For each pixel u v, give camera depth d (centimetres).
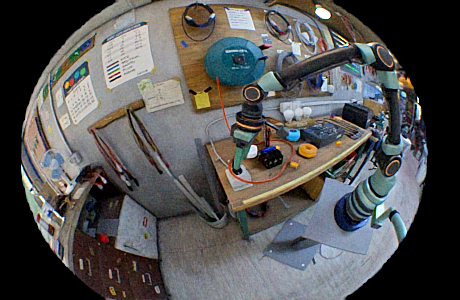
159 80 49.3
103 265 17.0
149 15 18.2
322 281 25.4
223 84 58.5
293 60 52.6
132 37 26.3
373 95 104.9
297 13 25.1
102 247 27.9
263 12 28.3
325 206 33.7
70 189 39.3
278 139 66.4
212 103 63.5
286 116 71.8
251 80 48.5
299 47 48.6
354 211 20.3
